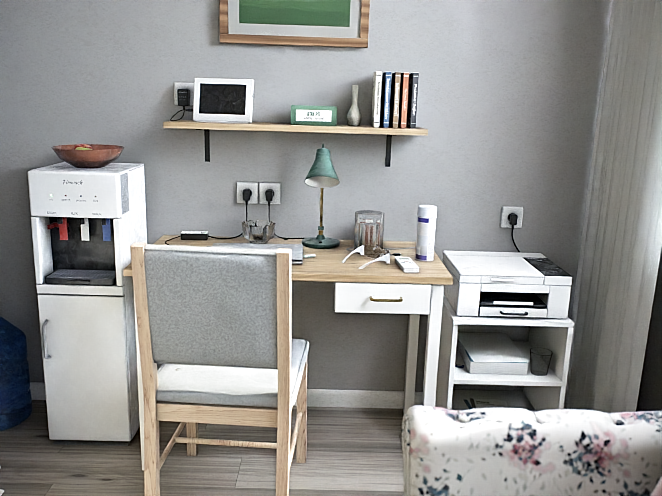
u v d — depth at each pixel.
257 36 2.397
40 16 2.413
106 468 2.280
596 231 2.444
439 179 2.566
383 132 2.314
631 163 2.181
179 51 2.445
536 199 2.587
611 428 1.357
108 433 2.409
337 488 2.203
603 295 2.345
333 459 2.379
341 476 2.273
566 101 2.497
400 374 2.763
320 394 2.768
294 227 2.609
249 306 1.719
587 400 2.457
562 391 2.329
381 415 2.720
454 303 2.326
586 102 2.498
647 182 2.052
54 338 2.318
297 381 1.934
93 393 2.370
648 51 2.094
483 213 2.599
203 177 2.559
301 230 2.612
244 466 2.317
